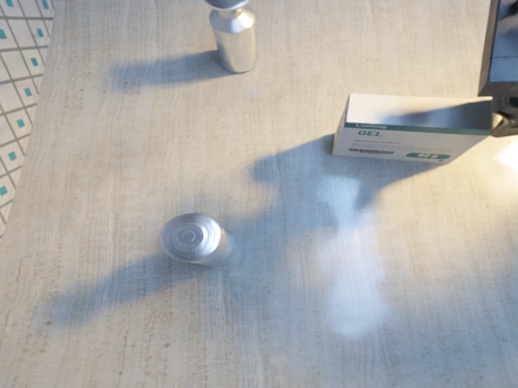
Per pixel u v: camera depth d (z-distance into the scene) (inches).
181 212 22.72
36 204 23.33
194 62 26.12
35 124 25.11
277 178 23.12
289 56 25.90
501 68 12.00
